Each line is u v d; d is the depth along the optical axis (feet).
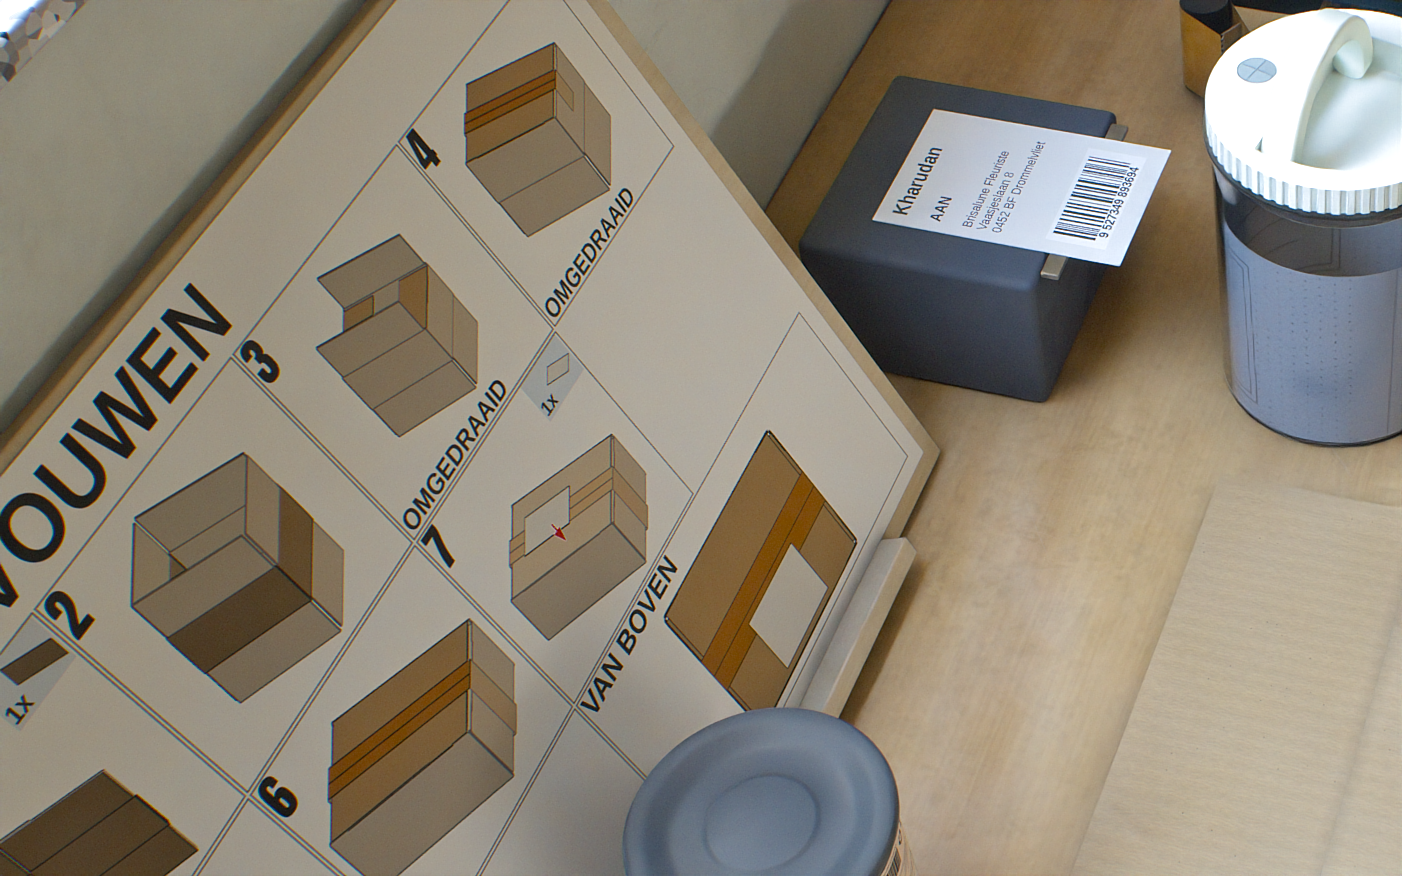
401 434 2.464
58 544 2.112
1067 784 2.936
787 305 3.034
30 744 2.068
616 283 2.766
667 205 2.856
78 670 2.116
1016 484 3.271
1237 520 3.187
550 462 2.644
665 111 2.871
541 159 2.681
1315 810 2.873
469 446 2.543
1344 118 3.089
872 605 3.054
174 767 2.190
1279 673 3.013
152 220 2.273
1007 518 3.230
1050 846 2.876
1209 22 3.690
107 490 2.160
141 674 2.170
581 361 2.702
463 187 2.575
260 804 2.266
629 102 2.817
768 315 2.999
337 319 2.407
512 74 2.656
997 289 3.204
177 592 2.212
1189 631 3.062
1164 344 3.447
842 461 3.098
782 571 2.970
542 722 2.592
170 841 2.178
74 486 2.131
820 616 3.025
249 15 2.357
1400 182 2.920
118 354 2.184
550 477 2.641
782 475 2.989
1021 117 3.423
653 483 2.784
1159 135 3.761
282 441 2.333
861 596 3.078
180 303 2.248
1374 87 3.130
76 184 2.160
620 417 2.748
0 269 2.086
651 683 2.746
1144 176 3.326
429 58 2.552
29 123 2.087
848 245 3.248
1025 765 2.956
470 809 2.491
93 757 2.119
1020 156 3.361
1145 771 2.917
